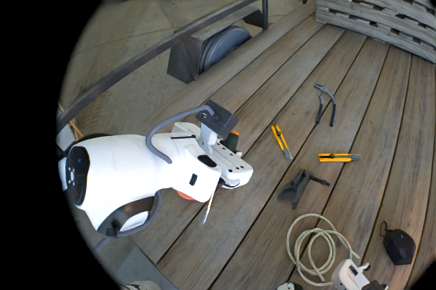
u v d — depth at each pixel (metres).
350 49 1.339
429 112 0.974
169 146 0.263
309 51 1.312
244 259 0.587
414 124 0.920
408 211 0.664
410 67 1.256
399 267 0.550
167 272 0.553
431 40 1.169
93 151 0.176
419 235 0.607
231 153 0.392
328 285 0.538
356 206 0.687
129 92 1.895
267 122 0.928
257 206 0.689
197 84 1.096
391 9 1.199
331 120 0.912
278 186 0.737
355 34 1.490
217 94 1.046
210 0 3.512
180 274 0.552
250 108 0.984
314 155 0.817
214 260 0.582
